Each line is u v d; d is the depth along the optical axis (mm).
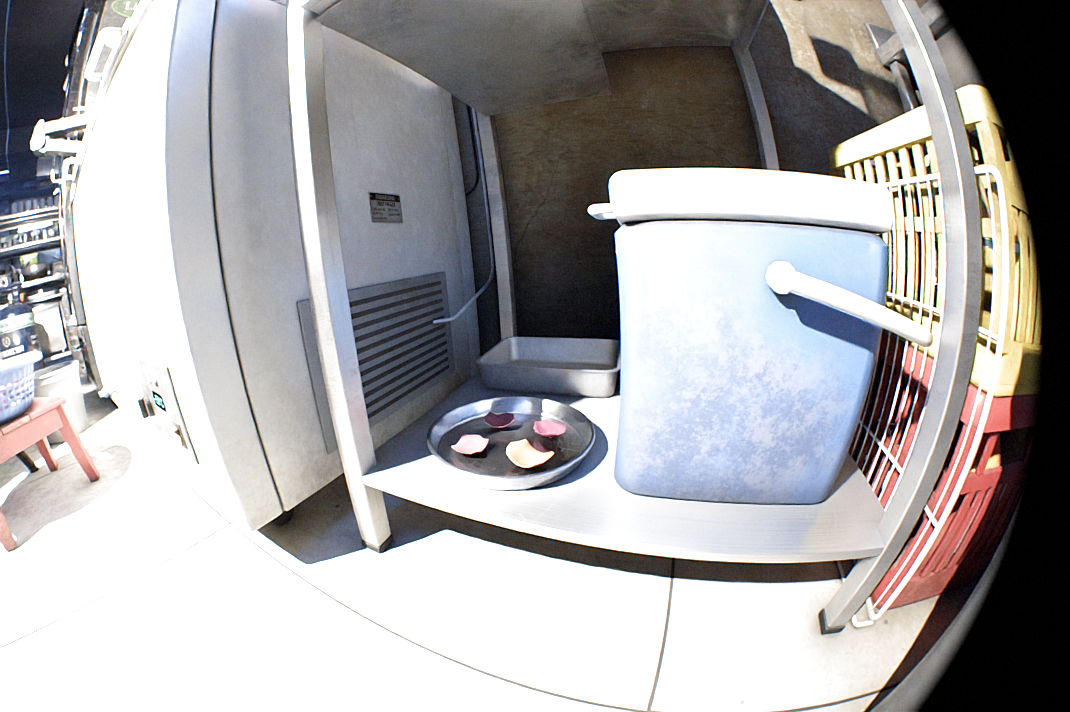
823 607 130
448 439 451
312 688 224
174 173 275
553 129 647
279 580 372
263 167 360
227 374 345
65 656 166
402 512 501
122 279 434
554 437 416
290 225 401
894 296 152
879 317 103
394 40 348
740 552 174
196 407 332
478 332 846
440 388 708
